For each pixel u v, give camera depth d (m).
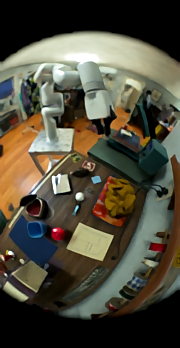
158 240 0.194
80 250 0.288
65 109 1.705
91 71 0.119
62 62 1.023
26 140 1.584
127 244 0.323
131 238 0.362
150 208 0.386
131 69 1.017
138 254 0.226
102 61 0.960
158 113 1.975
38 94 0.727
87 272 0.222
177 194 0.137
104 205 0.370
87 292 0.129
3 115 1.242
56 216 0.355
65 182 0.427
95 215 0.334
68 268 0.223
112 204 0.314
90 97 0.202
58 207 0.379
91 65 0.100
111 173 0.529
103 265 0.253
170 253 0.058
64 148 0.651
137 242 0.296
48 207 0.368
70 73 0.135
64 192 0.404
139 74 1.166
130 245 0.322
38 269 0.127
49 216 0.348
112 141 0.576
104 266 0.249
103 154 0.546
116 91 2.424
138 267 0.160
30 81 0.431
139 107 0.287
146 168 0.397
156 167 0.352
